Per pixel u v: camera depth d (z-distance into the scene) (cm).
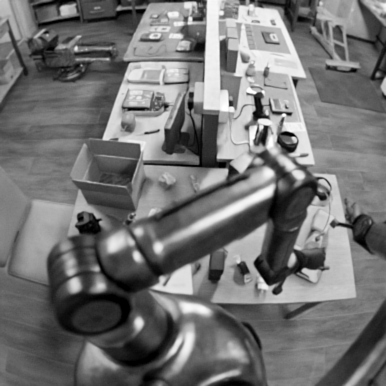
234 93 134.9
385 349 25.2
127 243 35.2
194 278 103.8
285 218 43.7
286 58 177.8
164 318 46.9
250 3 376.1
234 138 133.5
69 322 32.7
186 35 189.4
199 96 122.9
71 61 266.2
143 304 42.6
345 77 293.2
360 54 330.4
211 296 100.2
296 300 98.7
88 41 330.6
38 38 246.4
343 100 269.4
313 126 247.4
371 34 338.8
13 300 163.6
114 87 274.0
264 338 156.7
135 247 35.0
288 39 193.4
